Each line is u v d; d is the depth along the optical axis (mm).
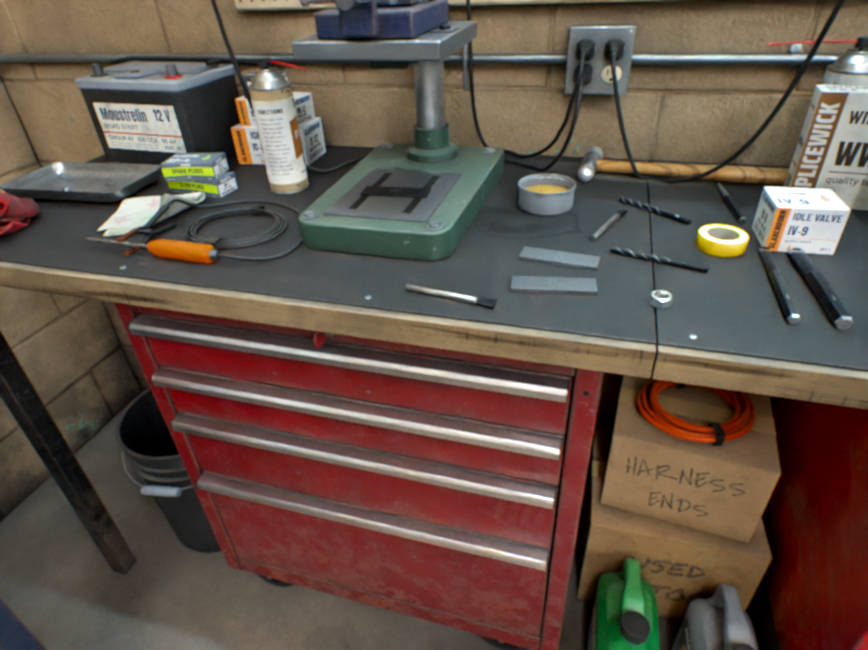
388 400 768
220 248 783
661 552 1102
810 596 920
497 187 941
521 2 938
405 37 638
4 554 1422
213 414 904
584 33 917
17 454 1524
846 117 750
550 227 800
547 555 847
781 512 1085
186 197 893
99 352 1742
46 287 776
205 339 770
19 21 1261
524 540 855
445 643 1193
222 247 782
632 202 846
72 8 1206
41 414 1088
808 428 1012
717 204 842
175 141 1039
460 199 792
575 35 922
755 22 883
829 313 578
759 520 1103
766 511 1164
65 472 1157
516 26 982
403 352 715
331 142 1208
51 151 1449
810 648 897
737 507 1023
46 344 1566
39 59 1274
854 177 785
